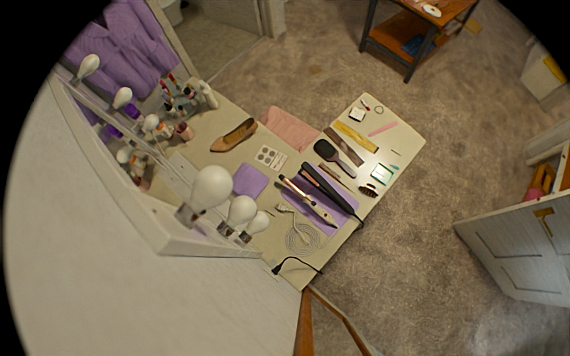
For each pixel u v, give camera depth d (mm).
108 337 138
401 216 1965
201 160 1225
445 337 1888
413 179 1988
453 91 2061
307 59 2080
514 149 2018
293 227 1197
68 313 118
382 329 1900
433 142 2014
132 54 1069
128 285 214
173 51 1353
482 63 2104
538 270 1286
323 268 1938
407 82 2022
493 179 1991
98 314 147
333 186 1208
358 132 1232
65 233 172
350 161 1221
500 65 2111
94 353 115
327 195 1190
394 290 1923
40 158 192
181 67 1577
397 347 1887
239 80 2065
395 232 1956
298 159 1222
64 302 121
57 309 110
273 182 1214
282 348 404
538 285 1372
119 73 1083
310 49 2091
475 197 1977
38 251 123
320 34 2110
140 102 1507
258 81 2062
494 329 1886
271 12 1736
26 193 139
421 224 1960
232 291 470
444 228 1957
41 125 233
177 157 1170
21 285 88
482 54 2118
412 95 2051
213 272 477
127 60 1088
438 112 2039
